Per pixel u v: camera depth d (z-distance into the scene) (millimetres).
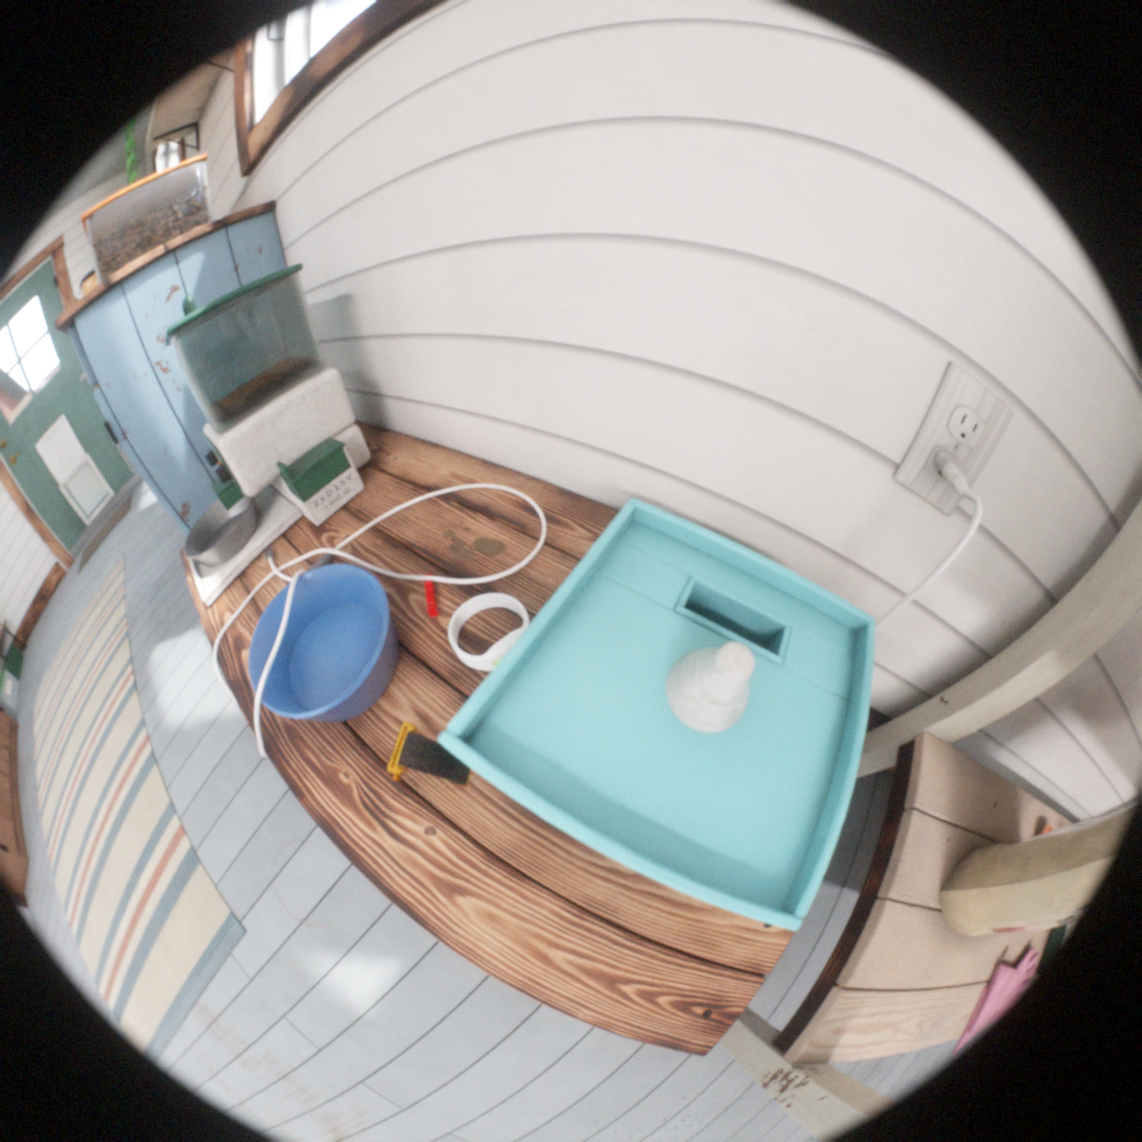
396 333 401
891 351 138
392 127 135
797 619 195
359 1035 167
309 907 314
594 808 140
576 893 189
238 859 335
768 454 267
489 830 220
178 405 347
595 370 308
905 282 95
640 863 112
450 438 515
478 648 314
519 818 226
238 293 201
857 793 396
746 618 209
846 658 175
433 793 236
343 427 432
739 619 213
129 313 162
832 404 199
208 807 381
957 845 137
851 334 152
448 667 303
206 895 261
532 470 466
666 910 175
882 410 172
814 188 86
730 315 201
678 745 156
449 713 278
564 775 150
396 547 393
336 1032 158
